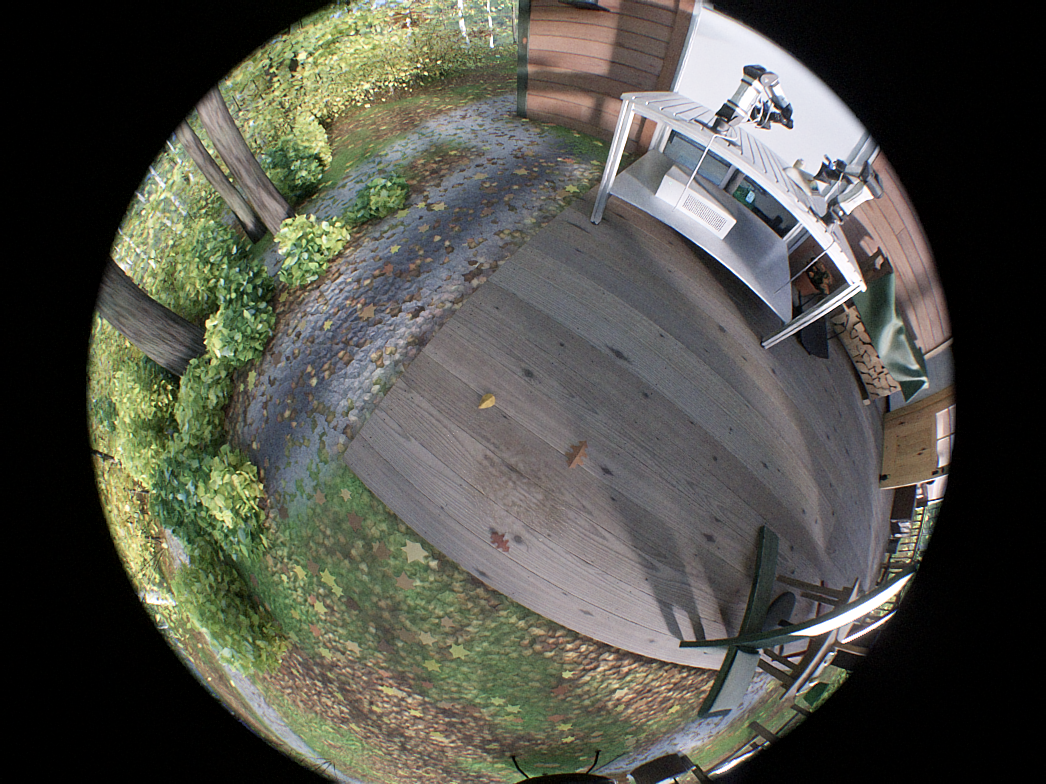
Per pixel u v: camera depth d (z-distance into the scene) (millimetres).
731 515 887
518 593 821
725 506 899
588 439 974
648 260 1203
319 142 1244
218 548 674
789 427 990
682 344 1085
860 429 981
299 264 1113
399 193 1193
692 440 975
